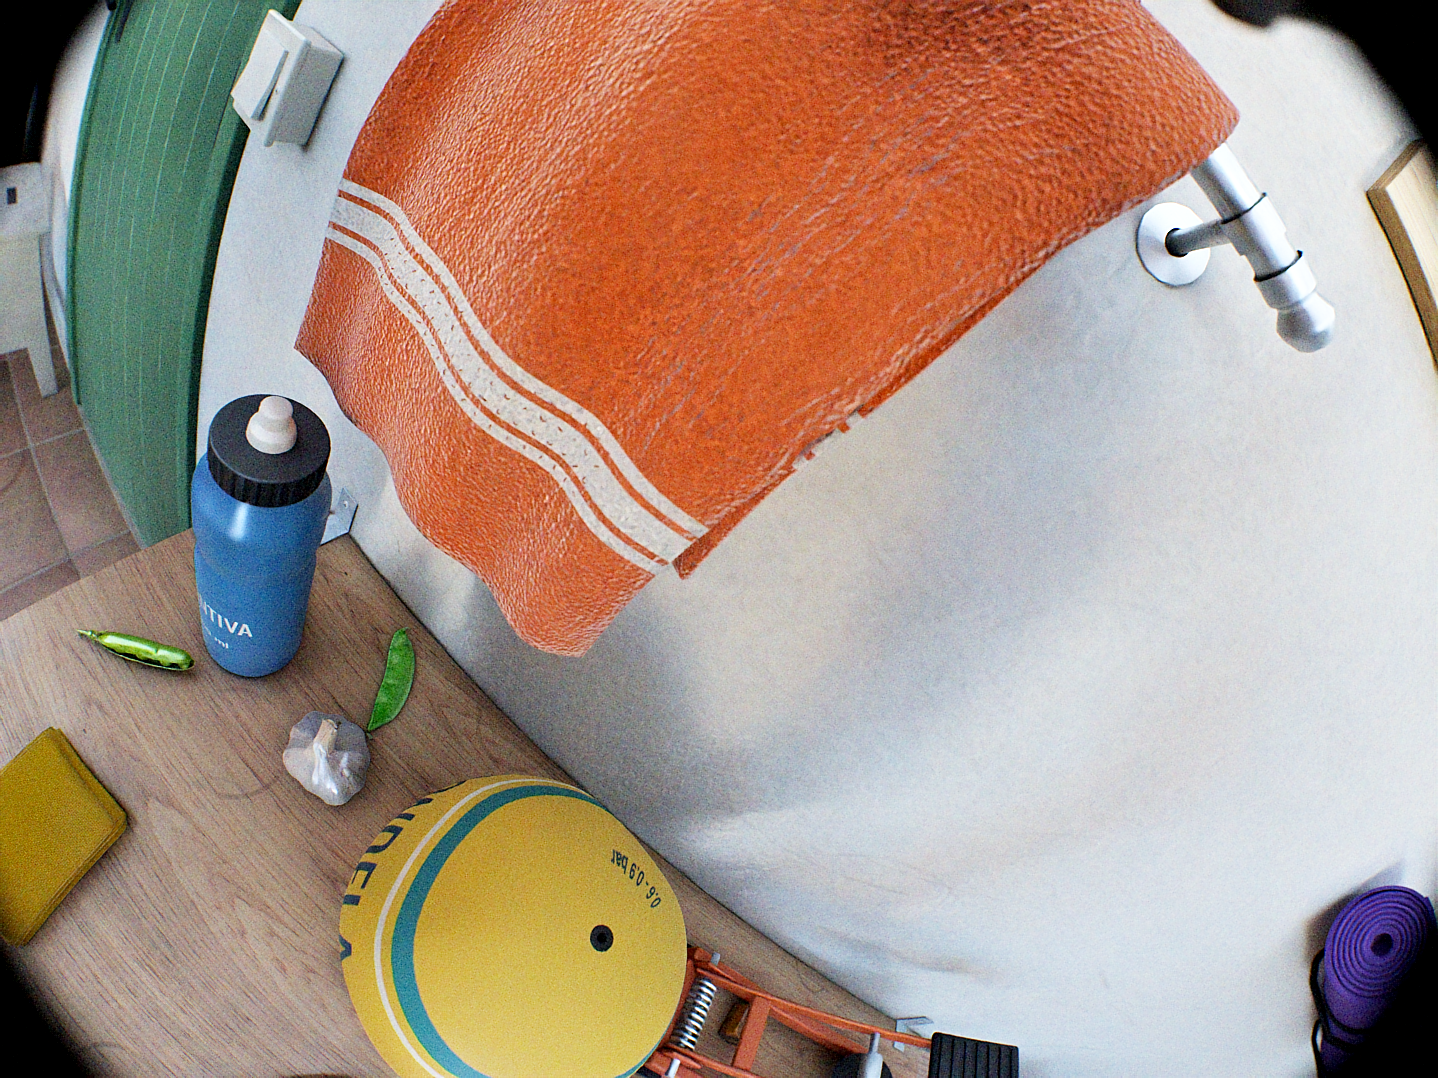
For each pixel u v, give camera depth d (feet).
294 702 0.927
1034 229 0.356
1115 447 0.595
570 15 0.387
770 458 0.532
